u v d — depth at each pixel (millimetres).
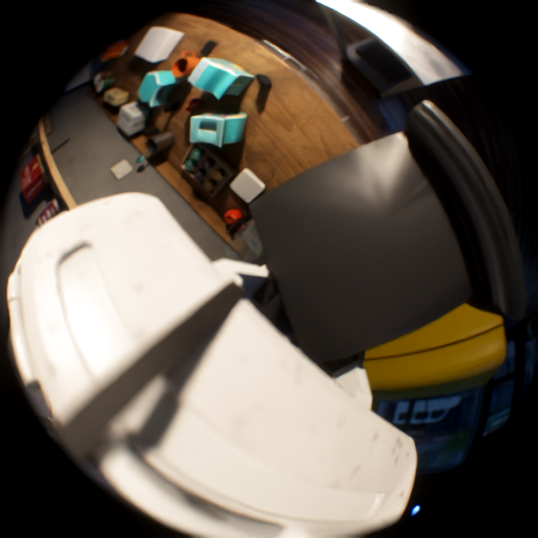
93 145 347
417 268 62
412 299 62
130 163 498
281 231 88
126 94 309
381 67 358
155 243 54
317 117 362
